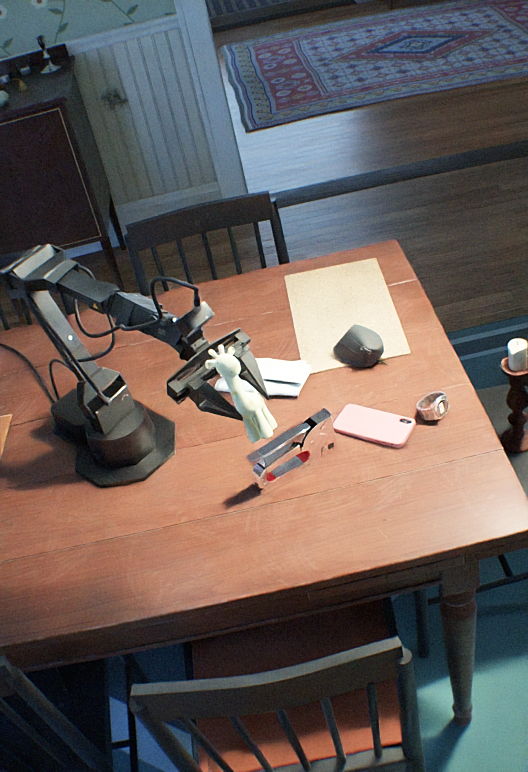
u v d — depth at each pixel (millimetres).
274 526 1535
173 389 1308
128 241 2224
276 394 1792
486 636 2118
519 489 1497
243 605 1442
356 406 1721
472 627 1673
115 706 2147
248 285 2139
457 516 1478
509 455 1953
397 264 2095
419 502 1517
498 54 5006
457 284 3285
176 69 3527
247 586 1444
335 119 4648
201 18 3390
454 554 1437
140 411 1712
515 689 1990
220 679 1161
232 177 3854
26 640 1431
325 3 6412
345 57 5356
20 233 3337
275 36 5927
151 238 2235
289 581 1437
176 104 3620
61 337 1613
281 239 2277
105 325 2119
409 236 3603
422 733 1950
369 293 2018
